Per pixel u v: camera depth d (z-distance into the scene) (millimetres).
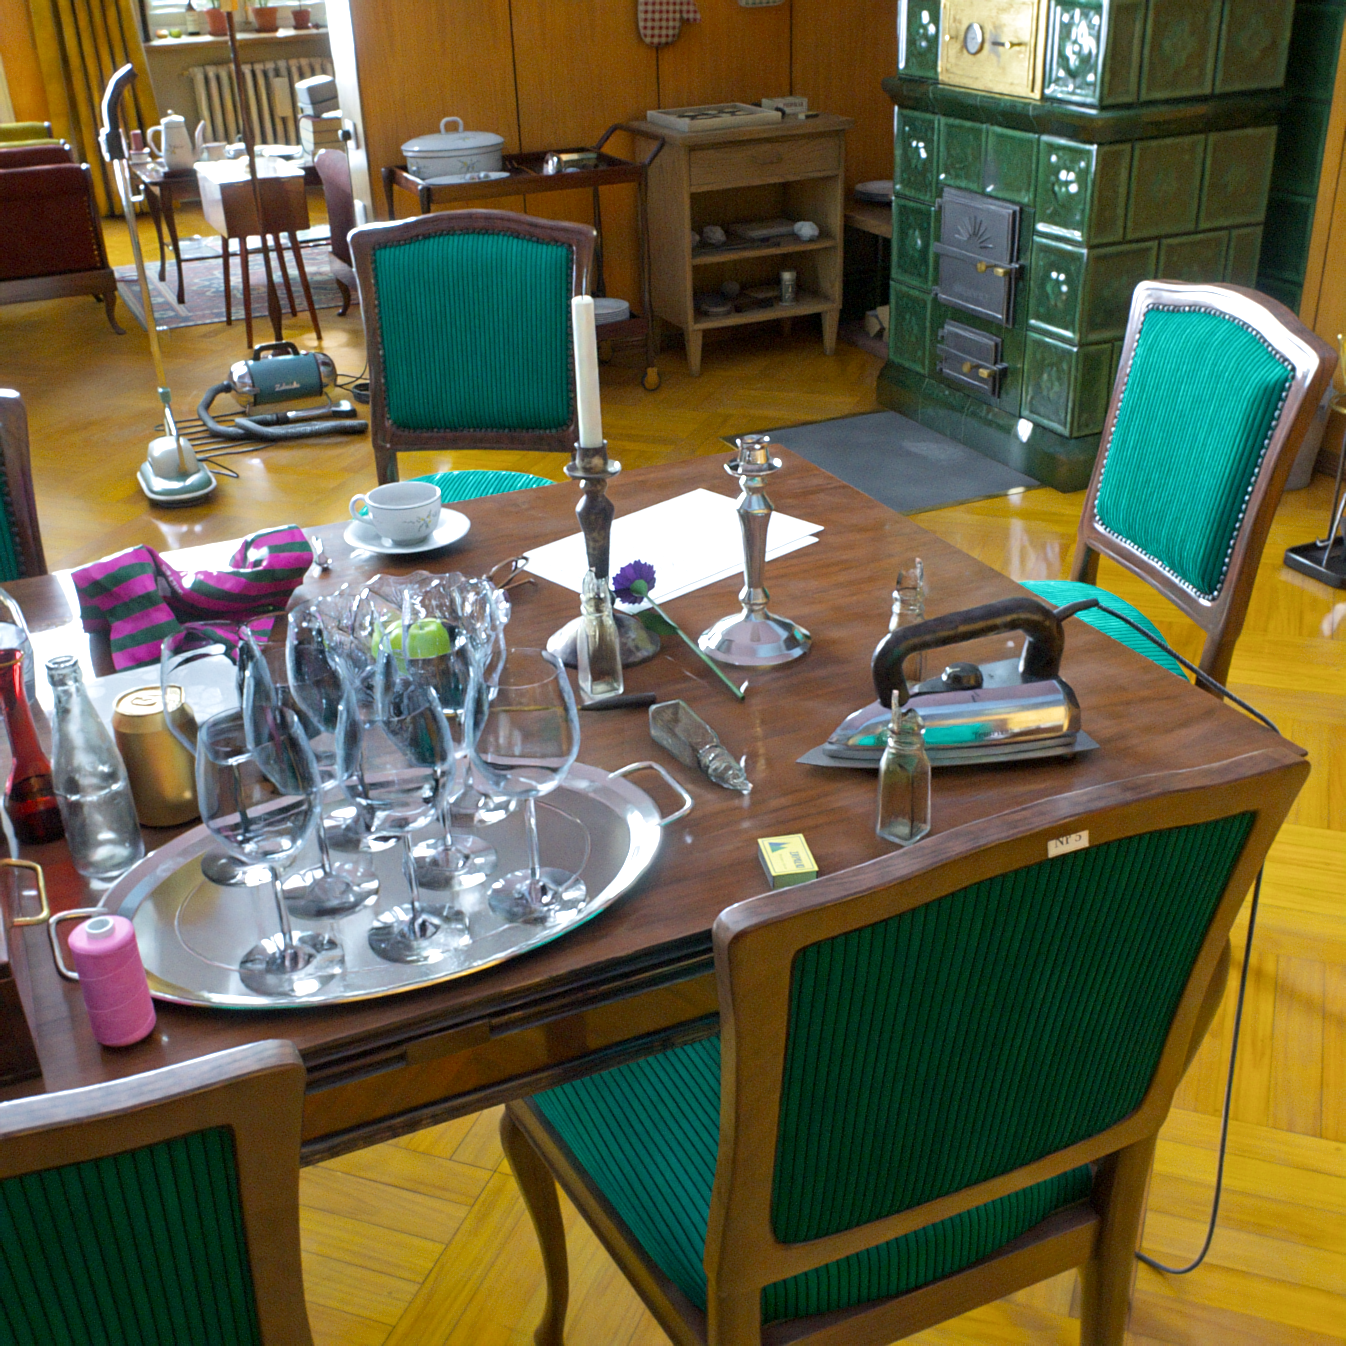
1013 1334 1783
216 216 5591
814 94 5356
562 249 2841
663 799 1391
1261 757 1092
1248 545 2095
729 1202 1129
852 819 1352
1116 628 2269
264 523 4131
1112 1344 1450
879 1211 1200
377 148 4846
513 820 1361
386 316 2904
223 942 1218
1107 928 1094
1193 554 2180
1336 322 4066
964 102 4116
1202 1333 1776
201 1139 851
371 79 4754
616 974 1204
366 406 5023
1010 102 3946
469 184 4522
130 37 7682
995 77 4002
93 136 7805
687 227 4948
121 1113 806
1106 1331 1438
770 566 1846
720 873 1286
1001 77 3980
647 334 4971
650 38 4994
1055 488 4152
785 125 4919
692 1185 1358
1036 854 999
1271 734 1457
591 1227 1465
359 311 6138
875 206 5333
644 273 4883
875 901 967
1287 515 3943
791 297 5281
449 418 2954
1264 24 3792
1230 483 2108
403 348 2910
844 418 4745
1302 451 4031
